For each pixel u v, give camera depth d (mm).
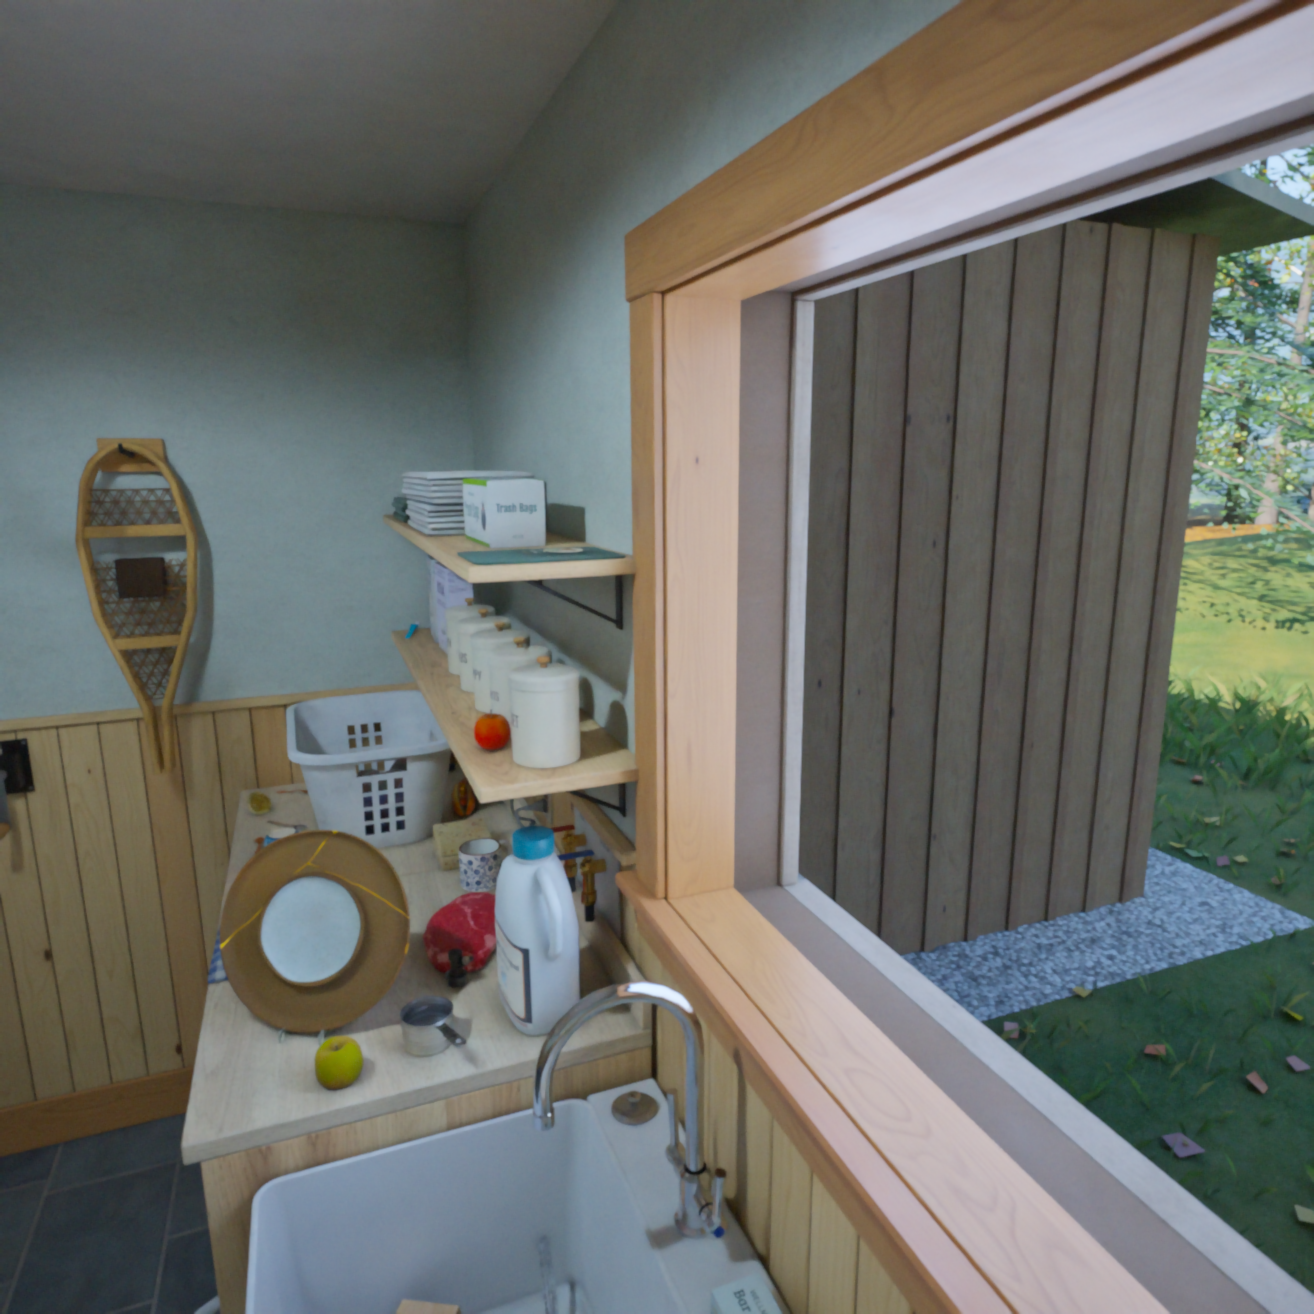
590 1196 1355
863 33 743
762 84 900
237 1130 1201
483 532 1519
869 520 2946
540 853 1384
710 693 1315
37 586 2207
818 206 793
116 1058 2481
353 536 2455
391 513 2480
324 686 2504
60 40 1347
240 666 2413
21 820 2283
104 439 2172
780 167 845
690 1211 1123
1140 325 3207
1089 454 3225
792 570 1337
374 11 1265
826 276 1153
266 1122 1214
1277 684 6358
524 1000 1378
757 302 1245
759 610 1340
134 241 2144
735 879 1419
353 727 2544
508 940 1386
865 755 3127
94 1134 2494
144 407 2217
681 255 1070
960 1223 781
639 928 1444
